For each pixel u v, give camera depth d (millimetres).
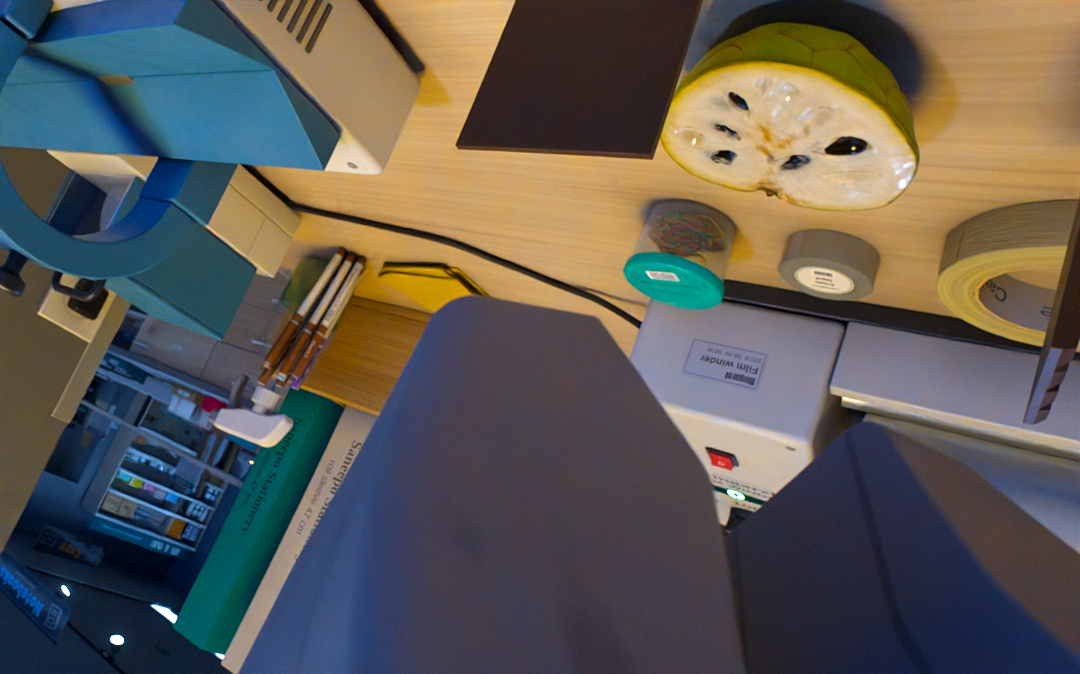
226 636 998
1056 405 352
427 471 53
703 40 321
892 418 449
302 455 1021
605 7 251
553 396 64
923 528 64
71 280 930
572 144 239
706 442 515
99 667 5798
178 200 506
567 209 531
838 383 427
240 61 379
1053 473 374
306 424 1026
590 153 234
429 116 509
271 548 1018
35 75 533
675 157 337
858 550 71
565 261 610
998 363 375
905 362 406
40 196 895
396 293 916
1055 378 209
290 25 381
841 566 72
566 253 595
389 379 921
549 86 254
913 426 435
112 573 9396
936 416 391
